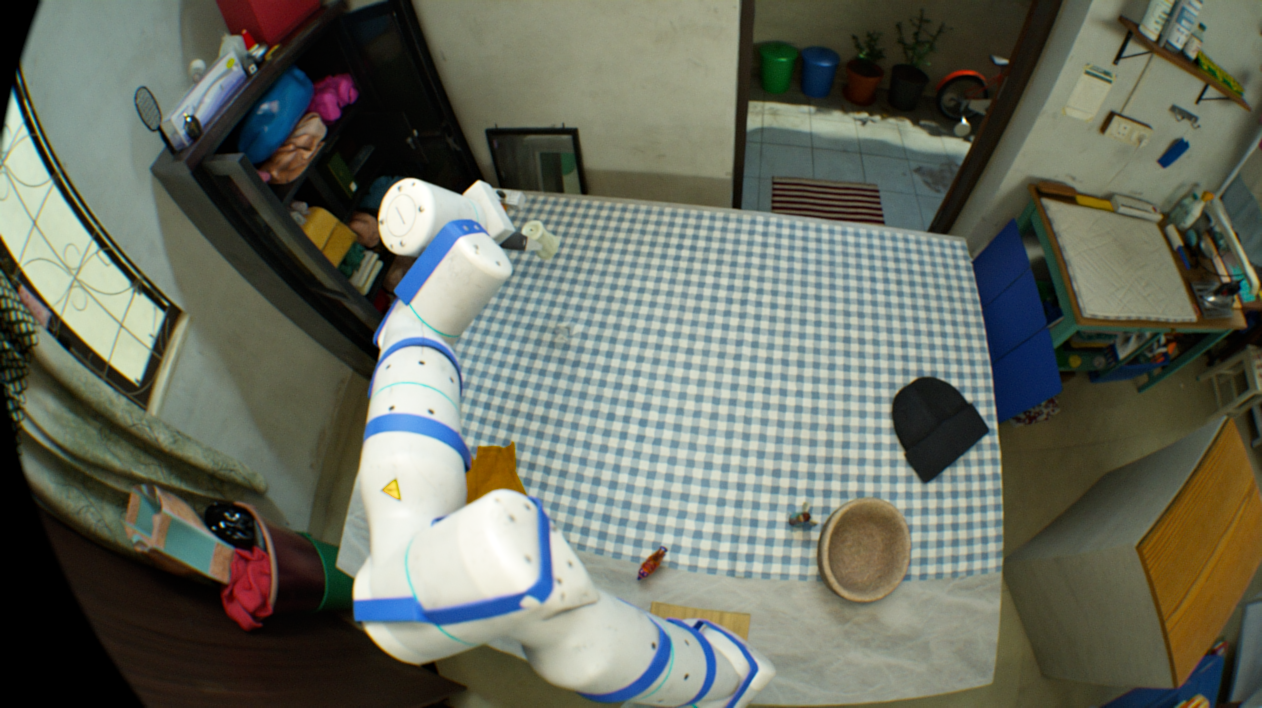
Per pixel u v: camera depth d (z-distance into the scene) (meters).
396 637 0.190
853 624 0.738
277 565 0.677
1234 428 0.803
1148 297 1.114
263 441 1.025
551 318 1.162
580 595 0.261
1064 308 1.219
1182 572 0.587
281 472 1.088
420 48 1.089
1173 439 1.508
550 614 0.235
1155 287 1.138
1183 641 0.446
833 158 2.589
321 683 0.489
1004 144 1.450
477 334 1.123
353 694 0.538
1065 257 1.212
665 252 1.294
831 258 1.292
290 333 1.241
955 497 0.894
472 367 1.067
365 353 1.321
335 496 1.356
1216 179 1.175
